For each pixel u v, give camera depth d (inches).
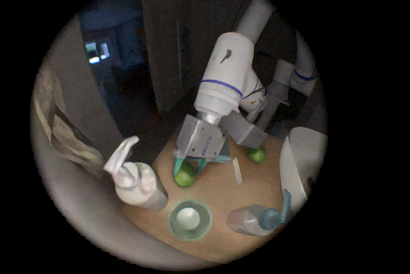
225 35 6.95
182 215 7.46
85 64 20.38
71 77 18.00
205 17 61.86
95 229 2.68
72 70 17.62
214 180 10.16
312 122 26.40
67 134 8.50
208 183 9.98
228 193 8.86
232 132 5.26
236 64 6.60
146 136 57.73
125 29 132.57
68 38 13.01
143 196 4.56
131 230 5.32
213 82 7.23
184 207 7.88
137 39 138.92
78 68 18.96
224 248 4.78
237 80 6.78
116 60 171.99
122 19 107.74
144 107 81.93
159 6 34.18
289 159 6.46
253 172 10.14
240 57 6.52
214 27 64.83
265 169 10.08
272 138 13.59
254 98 9.26
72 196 3.68
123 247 2.66
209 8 56.69
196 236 4.28
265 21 8.70
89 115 25.95
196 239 3.87
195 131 7.51
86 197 5.27
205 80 7.86
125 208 7.94
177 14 48.42
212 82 7.28
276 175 9.11
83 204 4.01
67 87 17.78
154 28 41.96
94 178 13.66
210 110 7.38
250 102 9.76
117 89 106.83
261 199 7.57
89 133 26.93
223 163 11.63
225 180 10.00
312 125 26.18
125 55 168.59
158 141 54.67
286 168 6.54
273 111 28.19
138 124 66.09
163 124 64.98
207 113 8.04
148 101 89.29
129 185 4.09
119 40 151.10
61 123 7.68
